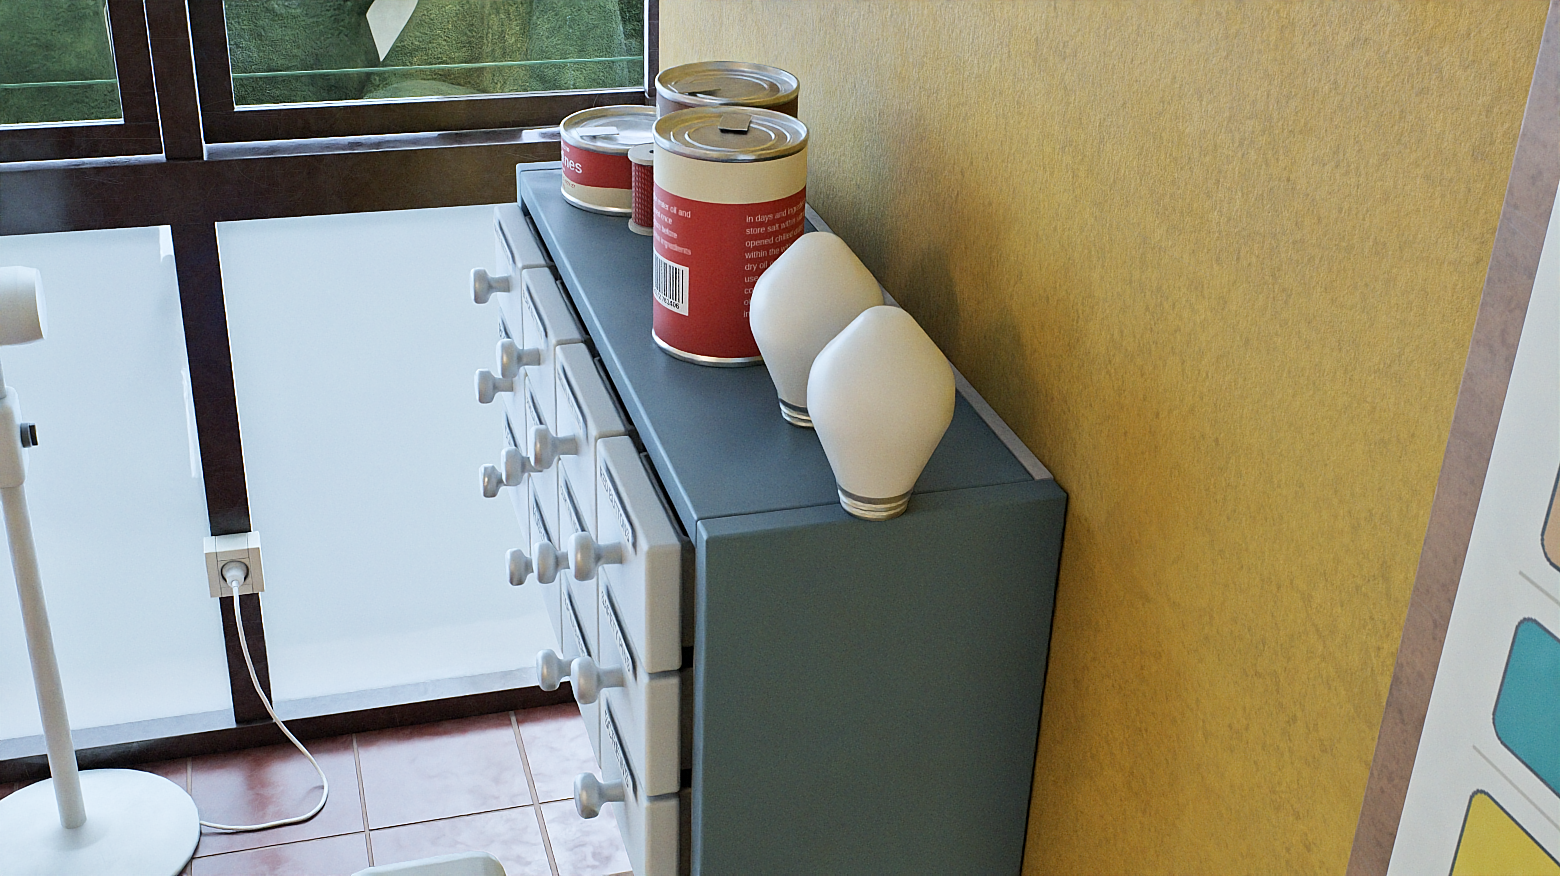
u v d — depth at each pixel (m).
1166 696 0.684
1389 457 0.530
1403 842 0.520
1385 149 0.517
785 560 0.721
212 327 2.491
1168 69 0.633
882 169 0.933
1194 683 0.661
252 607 2.709
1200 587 0.649
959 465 0.768
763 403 0.816
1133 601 0.703
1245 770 0.632
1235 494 0.619
